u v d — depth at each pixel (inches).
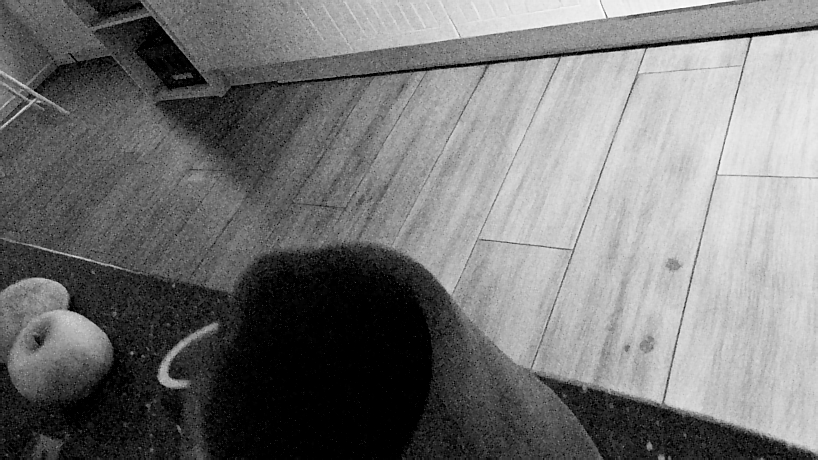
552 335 55.02
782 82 61.43
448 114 84.43
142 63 140.60
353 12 90.28
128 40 138.53
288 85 114.99
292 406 11.11
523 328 56.88
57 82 198.68
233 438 9.75
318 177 89.57
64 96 183.80
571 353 53.05
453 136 80.66
